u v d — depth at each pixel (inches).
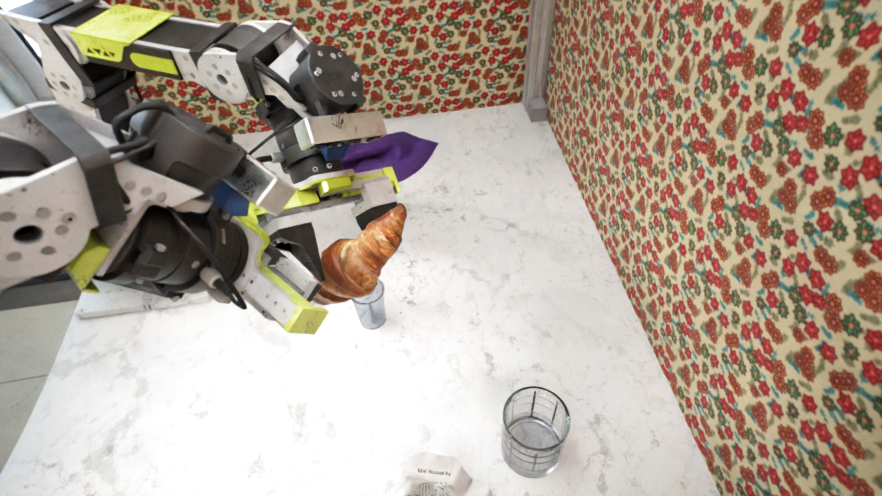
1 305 80.62
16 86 95.19
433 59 46.89
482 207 42.26
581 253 38.77
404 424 30.93
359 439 30.48
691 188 26.71
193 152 13.54
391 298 36.78
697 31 24.61
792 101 19.46
